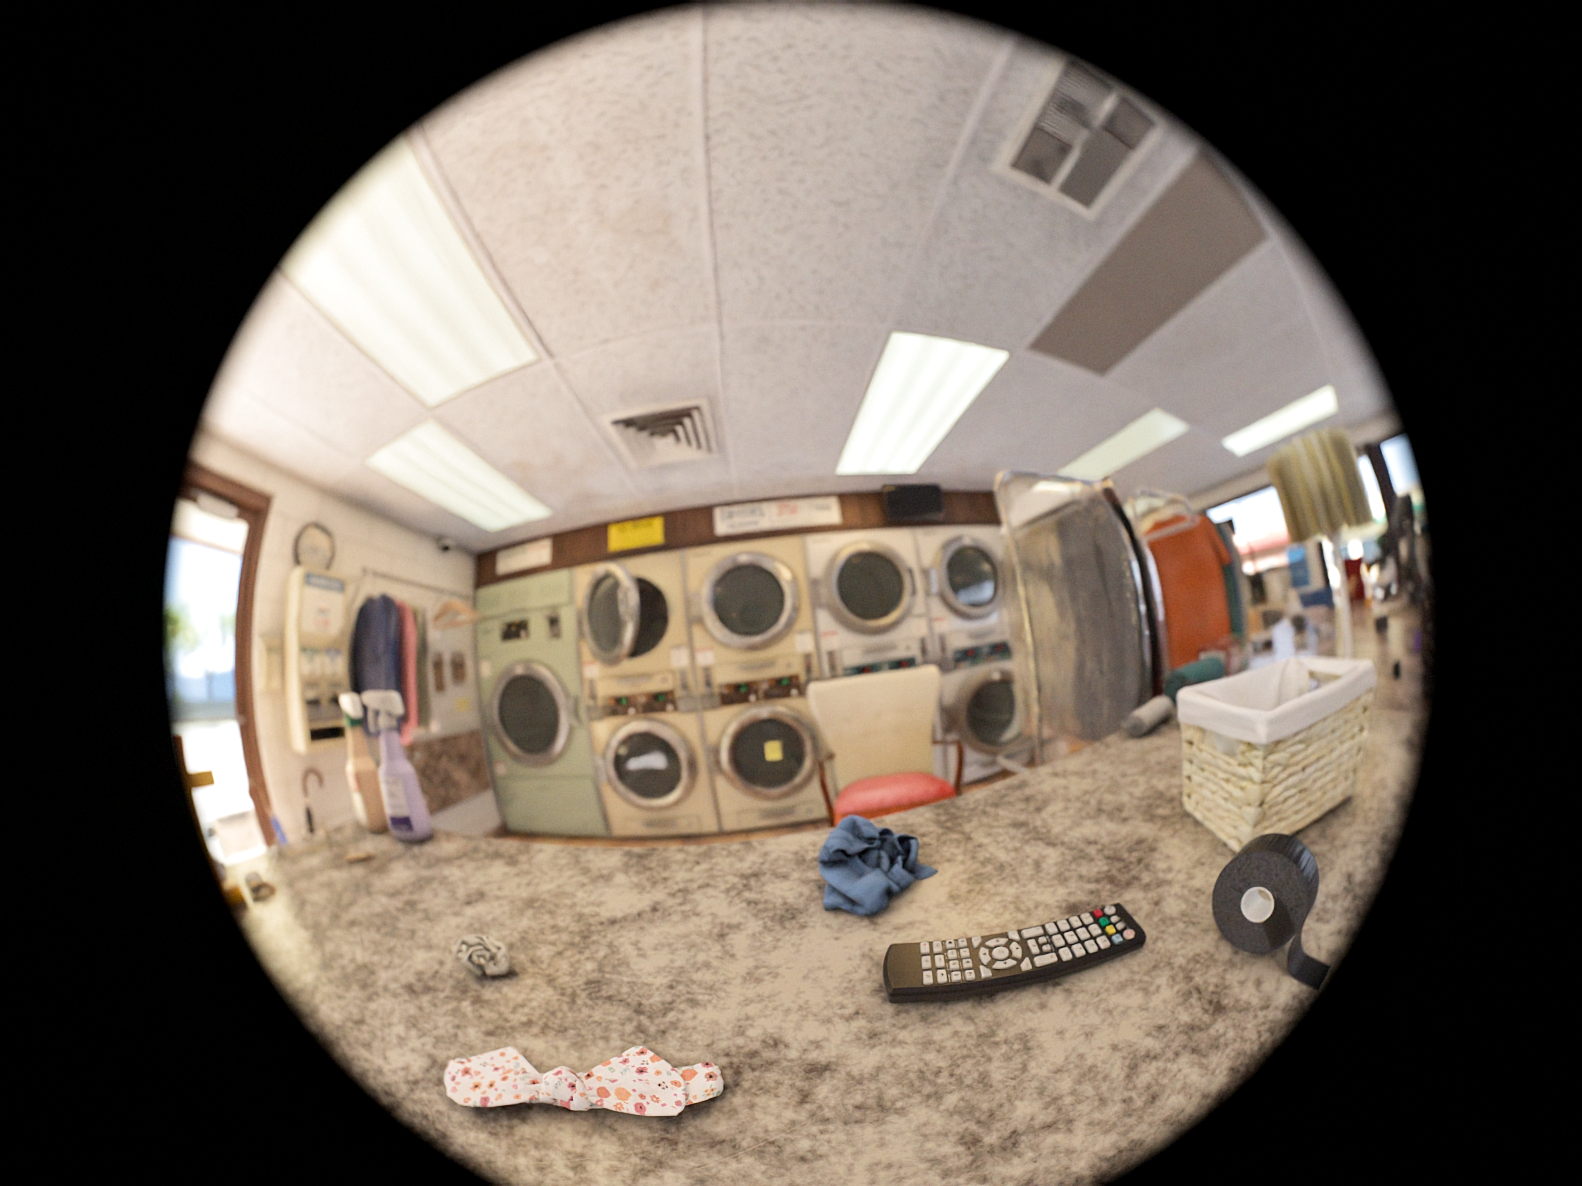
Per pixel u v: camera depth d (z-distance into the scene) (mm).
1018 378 1227
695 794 2164
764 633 2266
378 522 1116
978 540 2477
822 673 2316
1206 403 988
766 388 1296
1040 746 871
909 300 858
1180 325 593
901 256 677
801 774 2202
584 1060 91
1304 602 709
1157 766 342
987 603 2451
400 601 1064
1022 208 417
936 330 990
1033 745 1169
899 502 2379
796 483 2239
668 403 1262
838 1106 77
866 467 2120
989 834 352
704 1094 80
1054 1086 50
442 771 1435
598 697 2154
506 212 274
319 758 604
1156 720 460
